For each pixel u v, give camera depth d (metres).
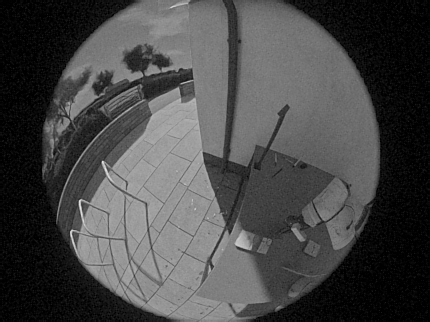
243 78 0.591
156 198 1.331
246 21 0.181
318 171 0.596
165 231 1.001
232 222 1.103
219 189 1.442
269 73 0.464
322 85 0.249
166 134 2.402
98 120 2.988
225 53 0.475
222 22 0.239
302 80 0.348
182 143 2.138
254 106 0.730
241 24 0.218
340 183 0.098
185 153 1.941
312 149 0.651
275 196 0.537
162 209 1.221
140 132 2.611
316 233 0.248
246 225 0.444
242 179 1.306
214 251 0.719
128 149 2.123
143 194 1.356
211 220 1.139
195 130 2.435
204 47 0.473
